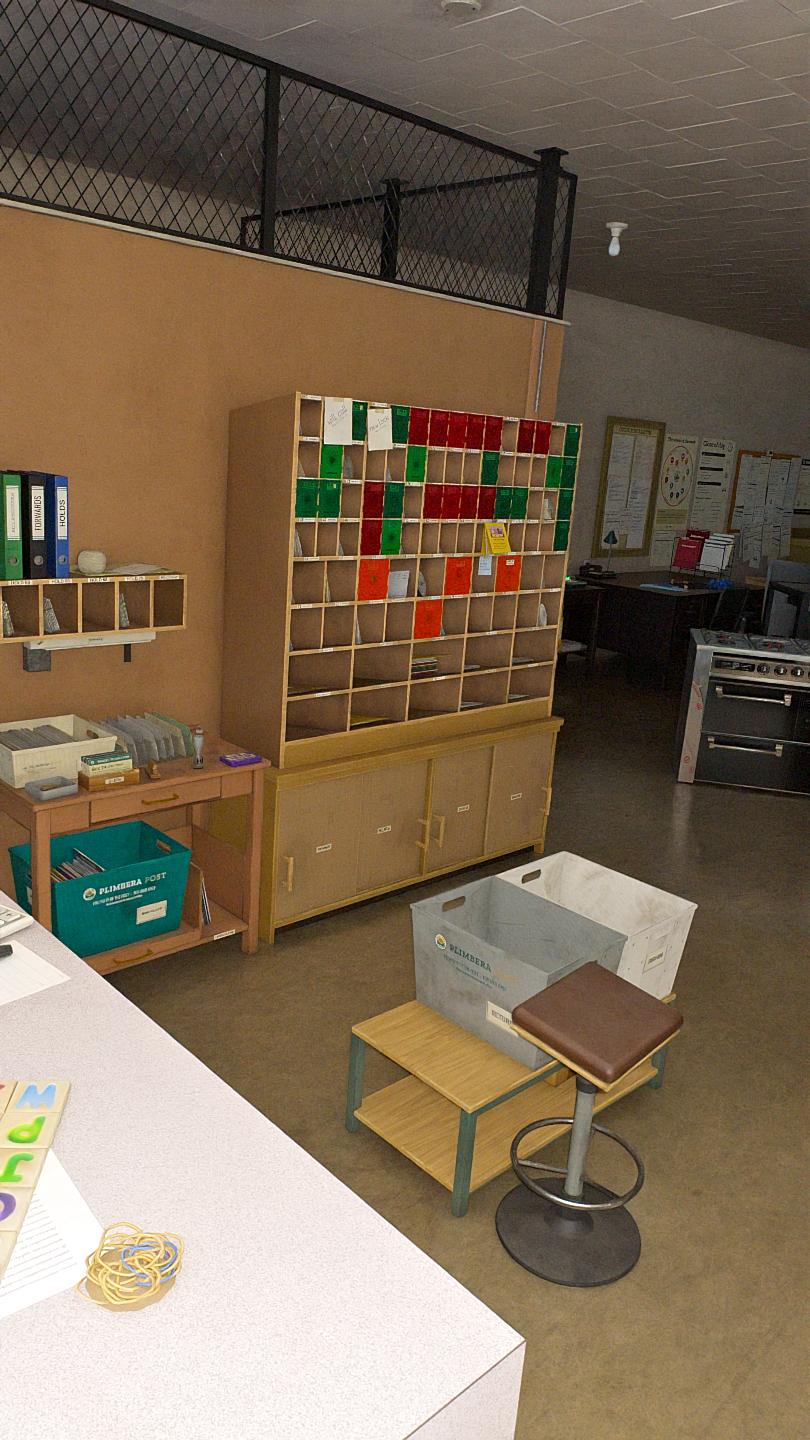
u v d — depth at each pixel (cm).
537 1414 201.6
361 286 388.7
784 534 1140.2
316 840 381.6
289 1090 294.4
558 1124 277.8
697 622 850.1
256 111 421.1
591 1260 237.9
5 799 316.2
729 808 566.1
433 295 411.2
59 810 303.8
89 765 309.9
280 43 344.6
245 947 367.8
